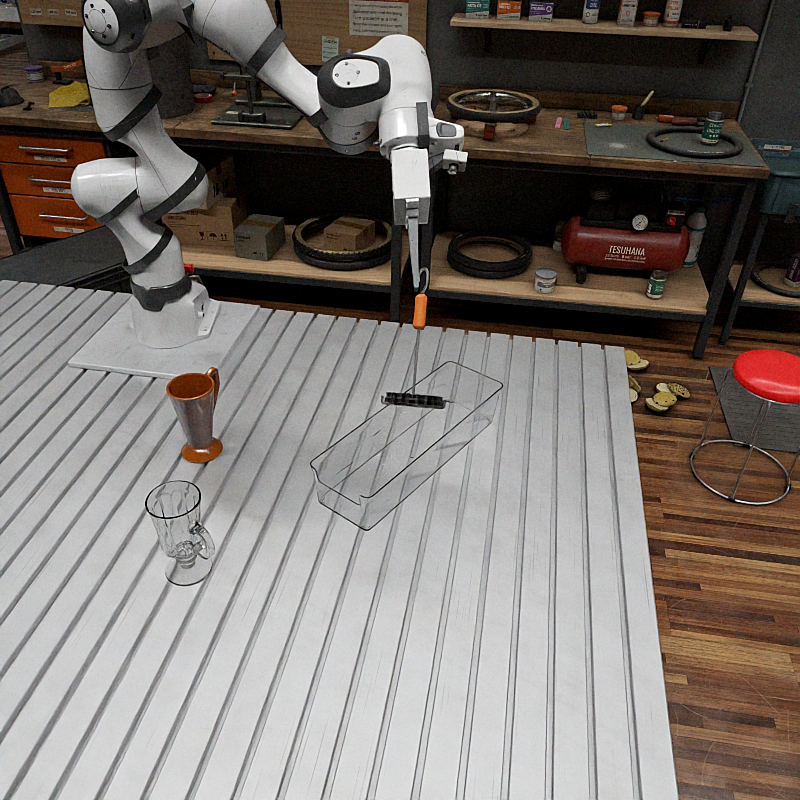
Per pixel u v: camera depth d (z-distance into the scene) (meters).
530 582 1.113
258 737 0.924
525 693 0.965
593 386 1.528
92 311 1.738
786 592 2.213
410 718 0.935
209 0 1.113
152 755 0.891
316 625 1.045
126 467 1.303
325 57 3.321
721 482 2.599
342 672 0.985
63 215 3.349
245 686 0.966
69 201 3.302
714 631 2.097
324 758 0.892
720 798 1.724
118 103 1.300
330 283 3.308
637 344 3.326
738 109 3.189
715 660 2.021
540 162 2.809
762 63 3.071
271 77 1.216
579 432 1.405
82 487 1.261
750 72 3.086
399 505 1.256
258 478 1.304
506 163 2.865
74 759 0.894
